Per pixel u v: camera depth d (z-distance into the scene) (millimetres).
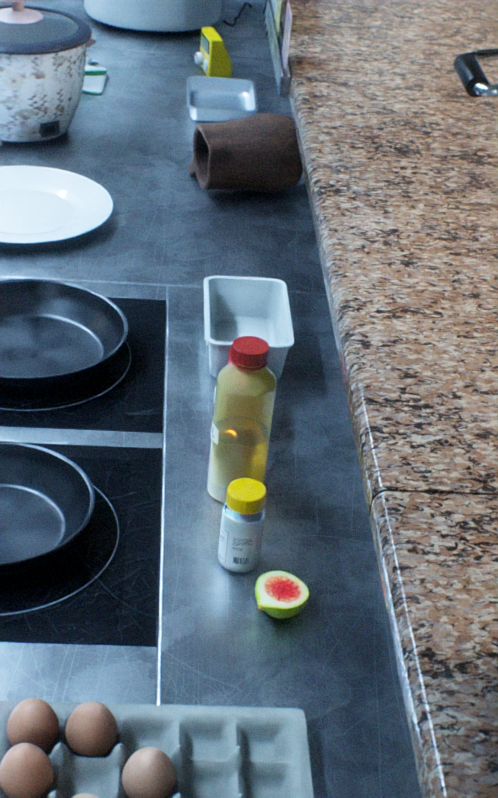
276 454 1442
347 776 1065
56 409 1484
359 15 1971
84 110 2275
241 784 1028
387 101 1660
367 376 1090
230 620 1211
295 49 1810
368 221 1349
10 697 1109
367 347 1130
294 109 1650
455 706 778
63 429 1451
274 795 1039
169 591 1238
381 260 1275
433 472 980
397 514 933
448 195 1422
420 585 869
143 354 1600
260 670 1159
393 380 1087
